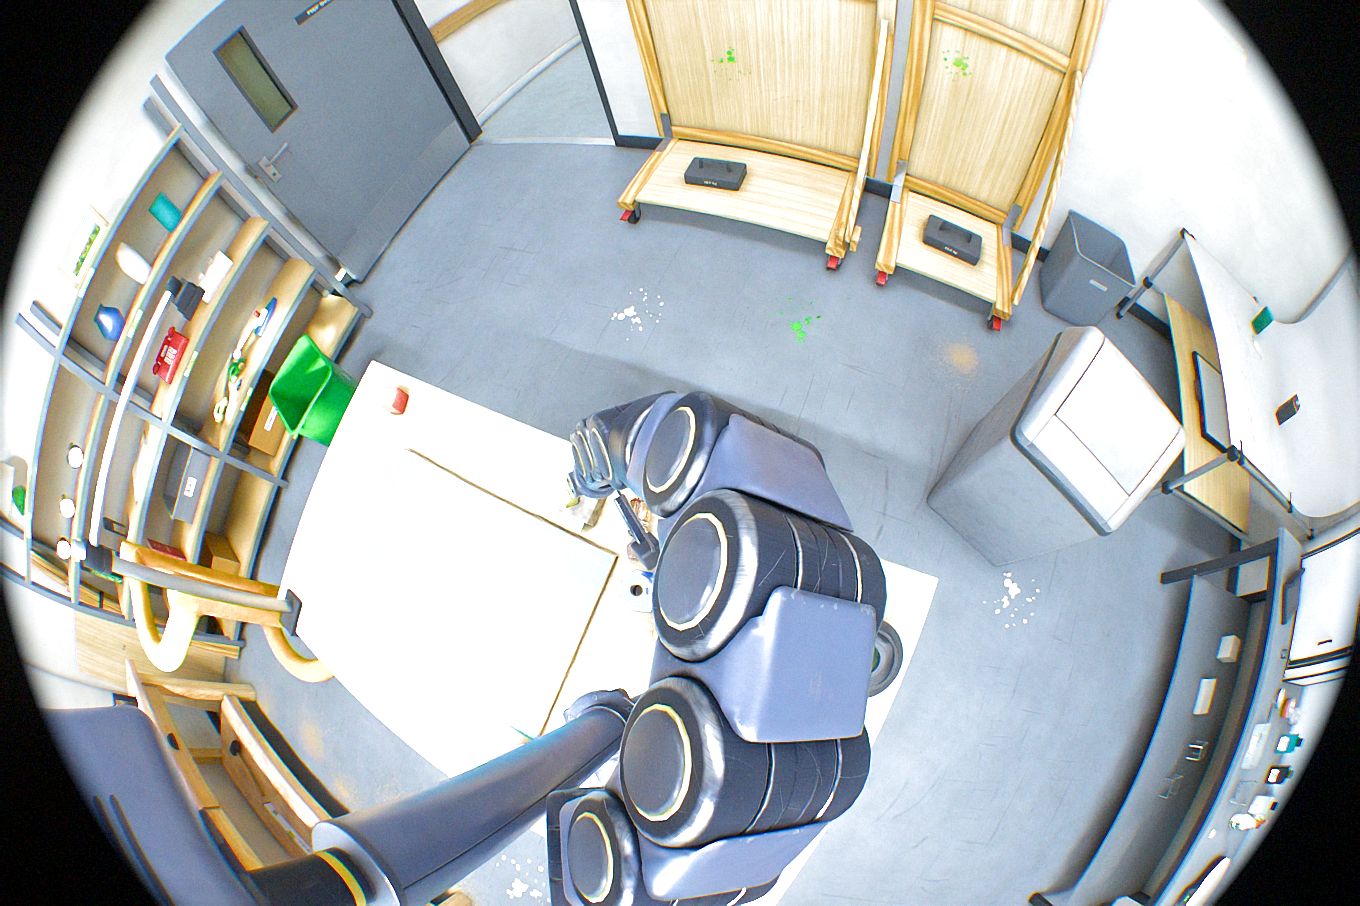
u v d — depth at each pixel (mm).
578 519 693
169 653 483
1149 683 988
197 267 1156
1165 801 583
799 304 1700
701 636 118
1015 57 839
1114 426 652
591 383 1707
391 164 1952
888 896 951
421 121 1972
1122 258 1207
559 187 2117
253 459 1763
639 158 2110
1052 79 819
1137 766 860
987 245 1519
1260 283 662
